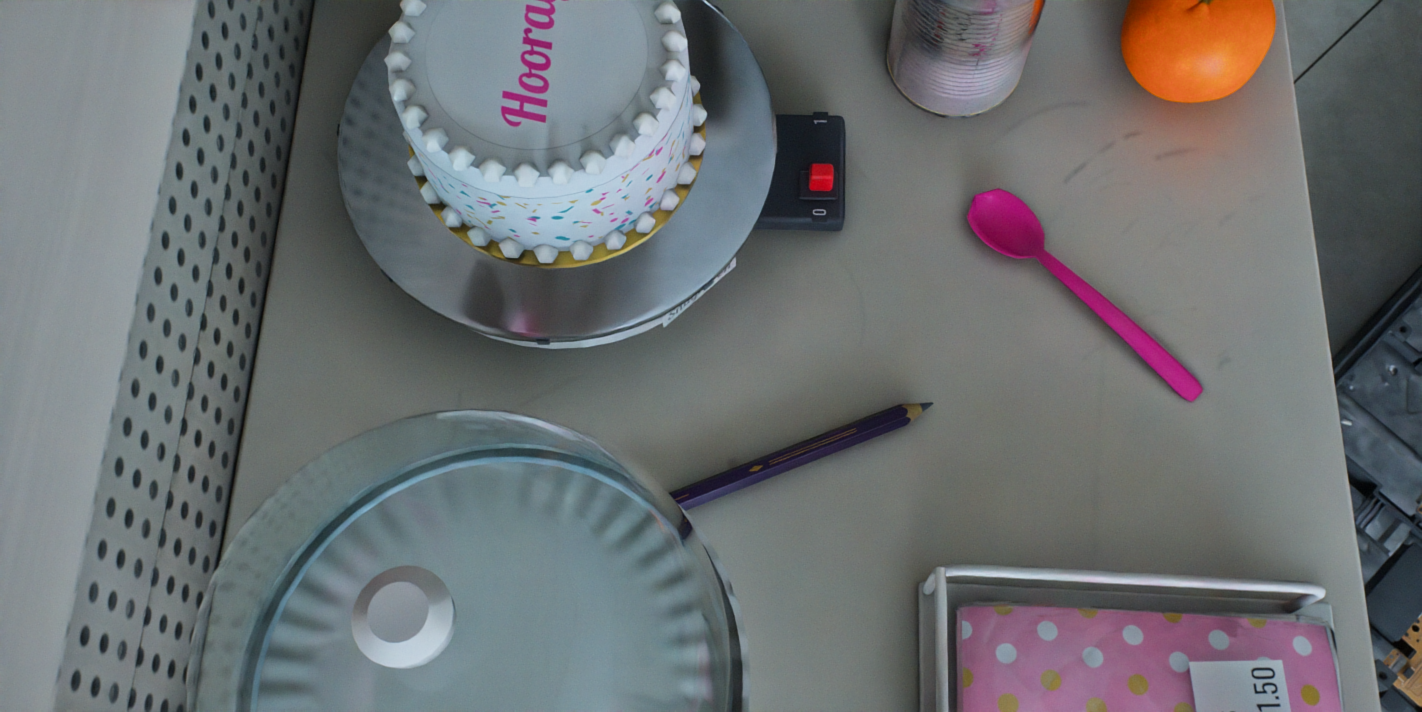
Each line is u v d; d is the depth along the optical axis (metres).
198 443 0.624
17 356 0.085
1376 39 1.782
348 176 0.668
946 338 0.683
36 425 0.087
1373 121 1.737
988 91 0.710
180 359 0.599
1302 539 0.647
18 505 0.085
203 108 0.617
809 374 0.676
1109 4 0.756
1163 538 0.646
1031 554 0.643
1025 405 0.670
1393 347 1.479
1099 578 0.587
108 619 0.540
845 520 0.649
